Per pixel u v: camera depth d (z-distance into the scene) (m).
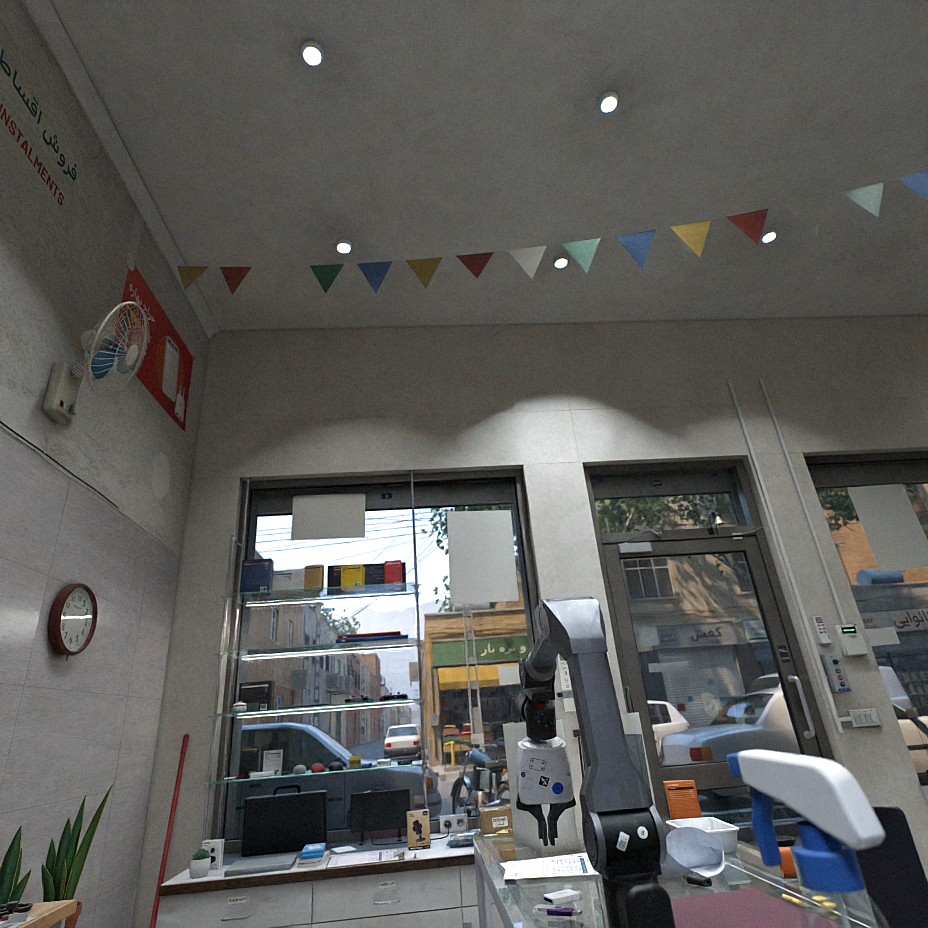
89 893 2.362
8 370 2.019
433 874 2.418
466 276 3.805
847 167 3.239
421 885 2.399
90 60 2.449
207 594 3.346
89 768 2.399
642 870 0.656
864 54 2.670
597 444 3.916
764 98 2.830
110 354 2.340
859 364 4.337
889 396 4.229
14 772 1.959
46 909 1.367
